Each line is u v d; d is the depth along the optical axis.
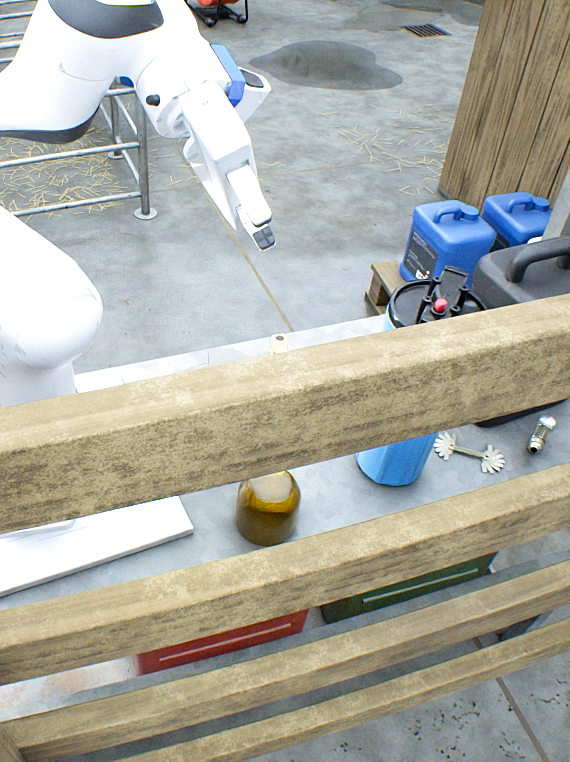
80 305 0.588
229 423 0.430
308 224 2.736
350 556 0.624
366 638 0.851
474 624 0.881
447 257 1.960
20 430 0.407
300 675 0.826
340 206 2.837
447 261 1.969
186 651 1.204
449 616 0.866
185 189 2.973
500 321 0.466
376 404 0.458
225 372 0.438
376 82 3.901
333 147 3.255
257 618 0.659
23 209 2.895
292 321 2.288
